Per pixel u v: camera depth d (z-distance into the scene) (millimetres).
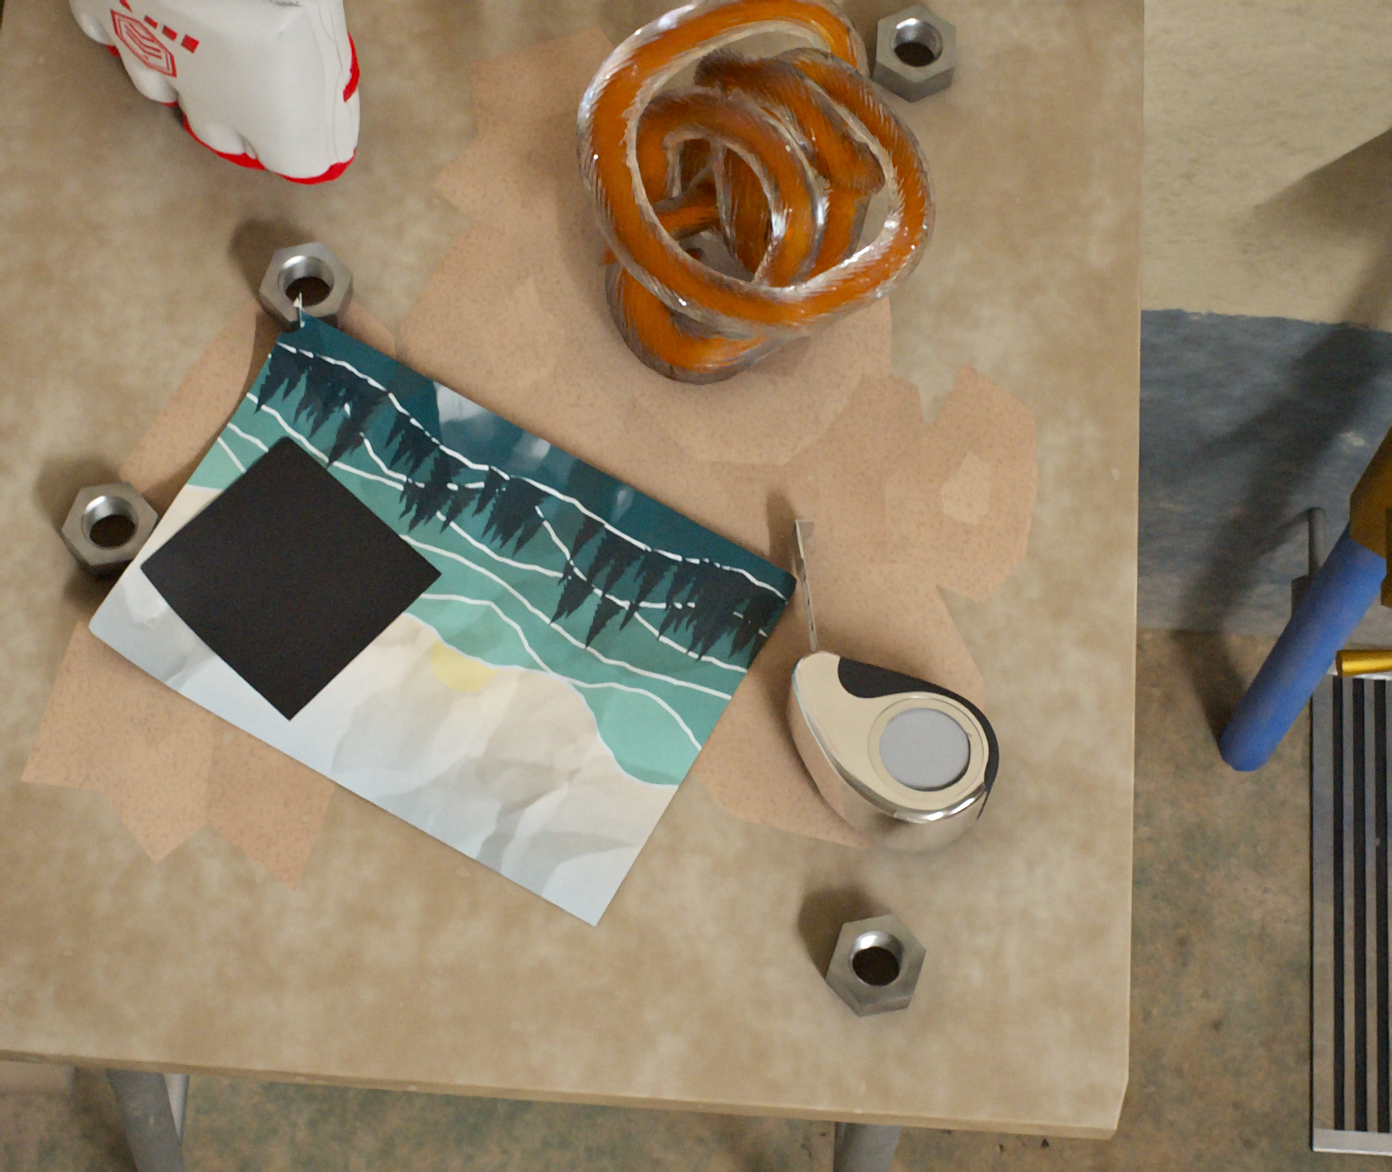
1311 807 2042
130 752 1223
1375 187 1545
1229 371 1735
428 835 1219
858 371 1290
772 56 1337
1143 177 1550
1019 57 1342
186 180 1306
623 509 1261
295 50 1199
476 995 1199
